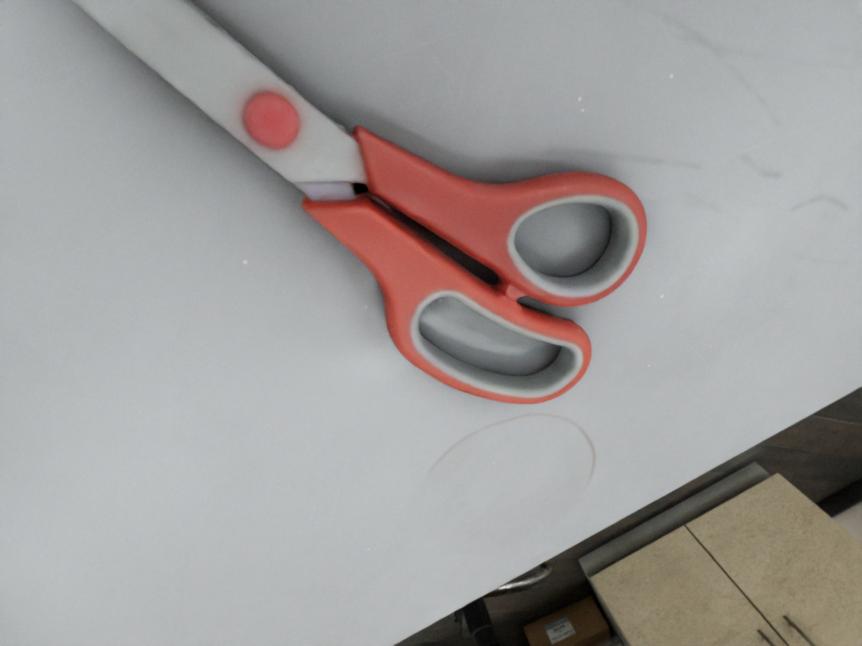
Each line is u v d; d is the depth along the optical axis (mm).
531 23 115
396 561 201
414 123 119
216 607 184
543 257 148
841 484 2093
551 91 124
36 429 130
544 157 132
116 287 118
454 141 124
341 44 106
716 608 1457
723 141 146
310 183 112
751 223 165
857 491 2087
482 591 231
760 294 184
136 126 103
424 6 107
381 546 194
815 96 147
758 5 128
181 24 90
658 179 146
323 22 103
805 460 1900
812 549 1473
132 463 143
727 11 127
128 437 139
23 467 134
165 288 121
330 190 115
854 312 206
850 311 205
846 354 219
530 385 160
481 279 138
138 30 89
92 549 154
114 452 140
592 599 1934
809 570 1437
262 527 170
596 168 139
